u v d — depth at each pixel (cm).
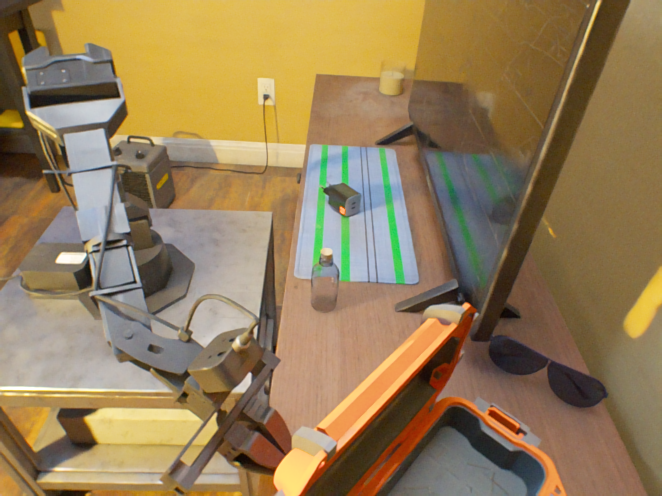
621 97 67.8
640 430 59.8
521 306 68.9
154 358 40.6
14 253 157.8
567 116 38.1
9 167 202.0
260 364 46.8
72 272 78.7
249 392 43.7
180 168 208.4
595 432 53.2
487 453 49.2
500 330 65.0
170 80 191.2
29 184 192.1
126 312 41.9
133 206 73.5
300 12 173.5
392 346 61.8
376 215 85.1
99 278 43.1
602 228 71.1
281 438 42.4
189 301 82.2
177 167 209.0
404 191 92.8
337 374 57.8
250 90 193.3
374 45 180.6
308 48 181.9
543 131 40.3
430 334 39.9
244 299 83.3
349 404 33.8
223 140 208.3
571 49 35.9
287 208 187.8
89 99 51.4
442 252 78.1
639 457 59.6
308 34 178.5
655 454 56.8
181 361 41.2
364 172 97.3
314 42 180.4
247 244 95.6
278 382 56.4
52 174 182.9
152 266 79.0
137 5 172.8
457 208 65.5
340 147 105.7
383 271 73.0
